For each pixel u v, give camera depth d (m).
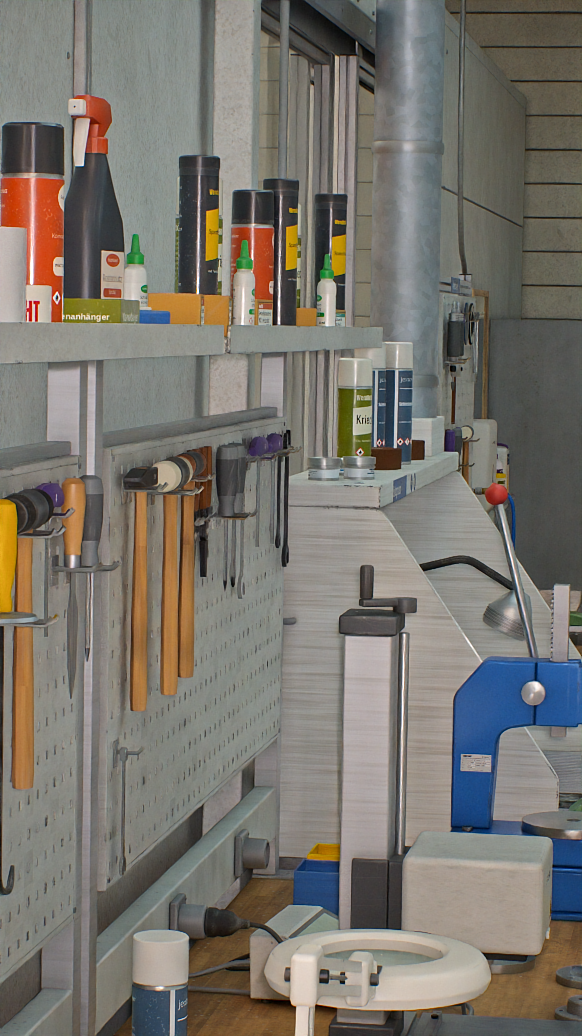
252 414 4.349
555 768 5.746
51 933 3.066
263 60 7.327
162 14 4.277
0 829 2.656
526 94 11.477
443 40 5.754
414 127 5.715
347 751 3.461
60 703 3.076
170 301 3.254
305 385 7.401
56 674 3.054
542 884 3.382
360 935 2.695
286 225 4.048
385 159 5.738
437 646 4.655
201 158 3.512
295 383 7.406
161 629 3.517
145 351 2.739
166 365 4.385
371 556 4.663
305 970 2.153
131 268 3.396
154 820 3.607
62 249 2.720
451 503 5.963
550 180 11.486
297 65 7.393
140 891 4.304
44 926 3.033
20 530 2.729
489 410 10.086
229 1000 3.797
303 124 7.402
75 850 3.169
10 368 3.438
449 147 8.501
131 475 3.331
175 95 4.393
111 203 2.988
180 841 4.612
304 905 3.962
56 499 2.917
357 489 4.658
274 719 4.549
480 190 9.566
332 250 4.482
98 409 3.247
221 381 4.618
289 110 7.405
